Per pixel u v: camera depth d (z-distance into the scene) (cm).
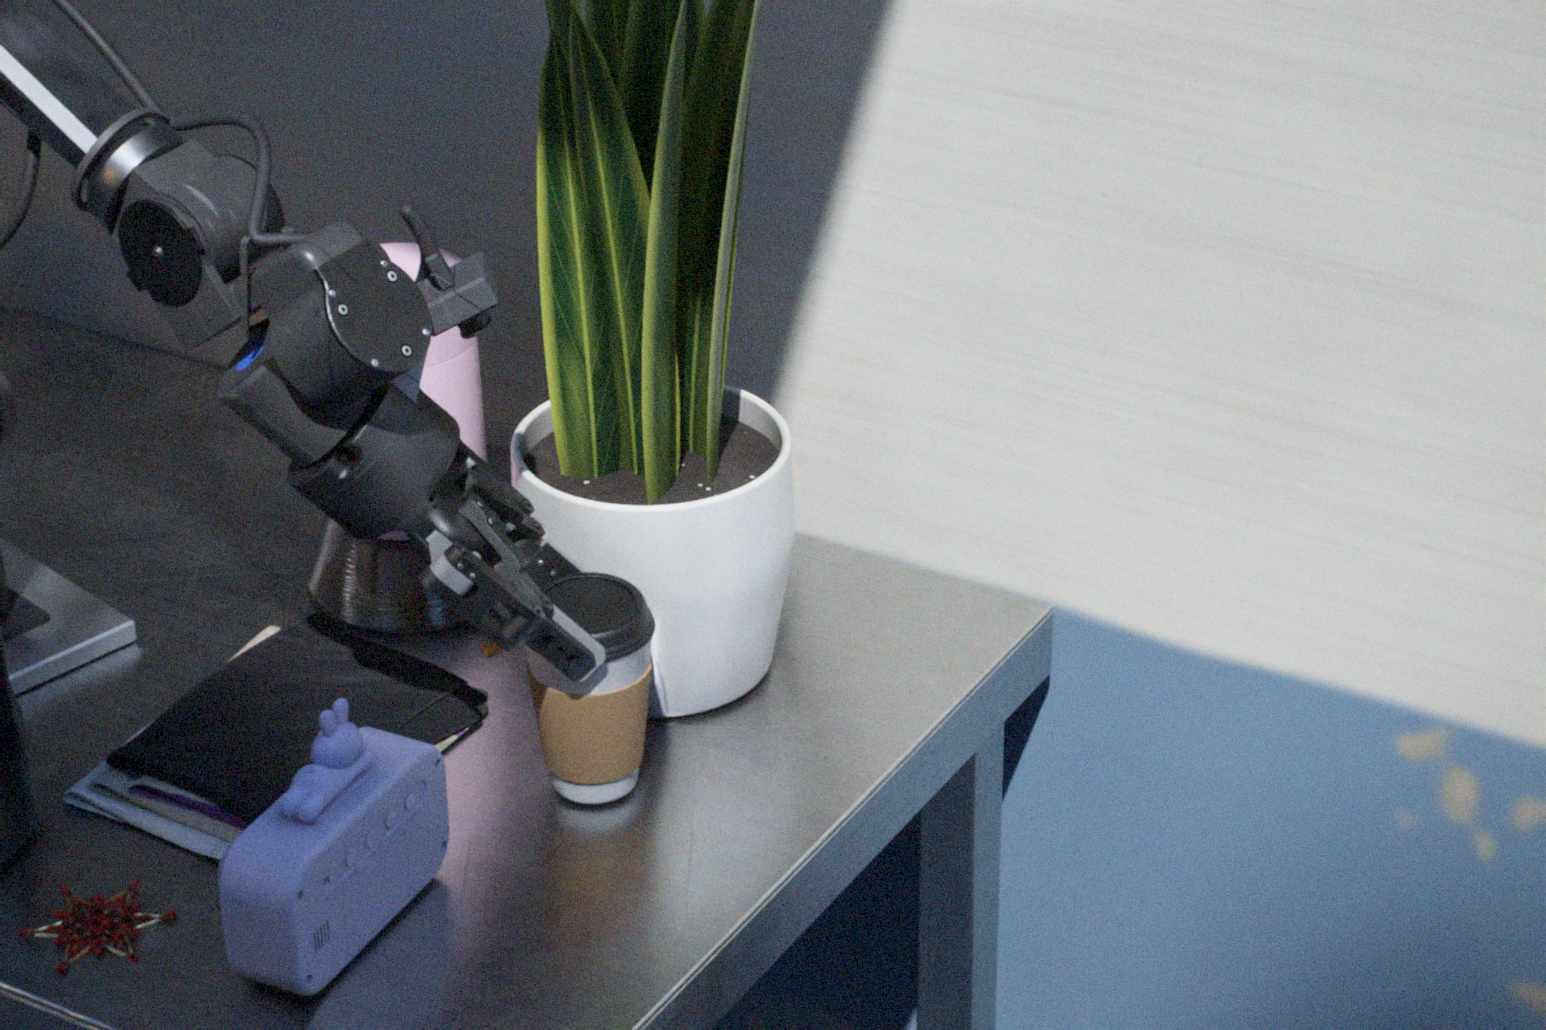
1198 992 189.7
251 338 155.3
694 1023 154.3
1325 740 177.0
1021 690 180.0
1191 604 177.7
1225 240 166.5
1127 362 172.9
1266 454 170.9
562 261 162.5
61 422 201.0
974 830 182.4
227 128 199.3
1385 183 160.3
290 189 198.9
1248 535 173.8
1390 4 156.0
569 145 159.0
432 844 157.9
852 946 202.6
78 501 192.3
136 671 176.0
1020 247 173.1
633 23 156.2
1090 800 187.5
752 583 167.8
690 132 162.8
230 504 191.8
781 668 175.5
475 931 155.5
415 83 189.9
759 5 155.6
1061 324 174.0
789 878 159.7
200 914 157.0
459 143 190.2
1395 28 156.4
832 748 168.8
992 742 181.4
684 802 164.7
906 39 171.1
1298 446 169.7
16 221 157.2
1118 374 173.5
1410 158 159.0
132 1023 149.8
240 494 192.8
